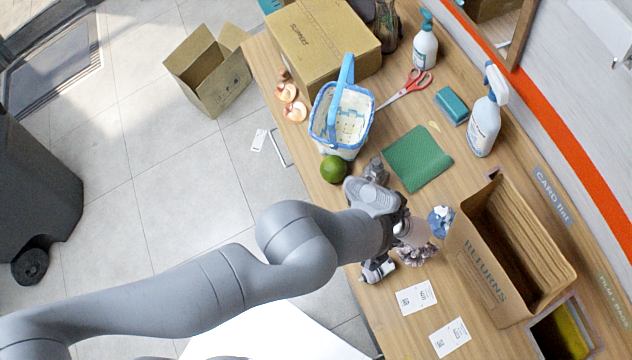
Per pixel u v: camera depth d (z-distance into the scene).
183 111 2.423
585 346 0.981
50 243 2.180
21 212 1.796
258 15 2.660
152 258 2.057
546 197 0.982
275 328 0.967
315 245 0.439
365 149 1.146
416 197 1.064
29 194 1.810
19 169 1.702
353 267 1.016
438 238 1.003
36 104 2.738
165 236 2.098
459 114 1.101
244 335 0.971
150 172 2.281
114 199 2.249
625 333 0.790
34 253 1.999
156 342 1.868
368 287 0.990
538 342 1.259
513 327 0.886
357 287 0.994
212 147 2.278
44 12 2.931
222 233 2.054
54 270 2.123
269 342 0.955
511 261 0.948
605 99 0.665
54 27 3.093
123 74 2.663
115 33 2.877
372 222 0.574
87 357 1.879
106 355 1.872
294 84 1.279
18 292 2.101
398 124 1.162
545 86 0.839
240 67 2.278
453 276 0.964
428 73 1.206
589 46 0.651
